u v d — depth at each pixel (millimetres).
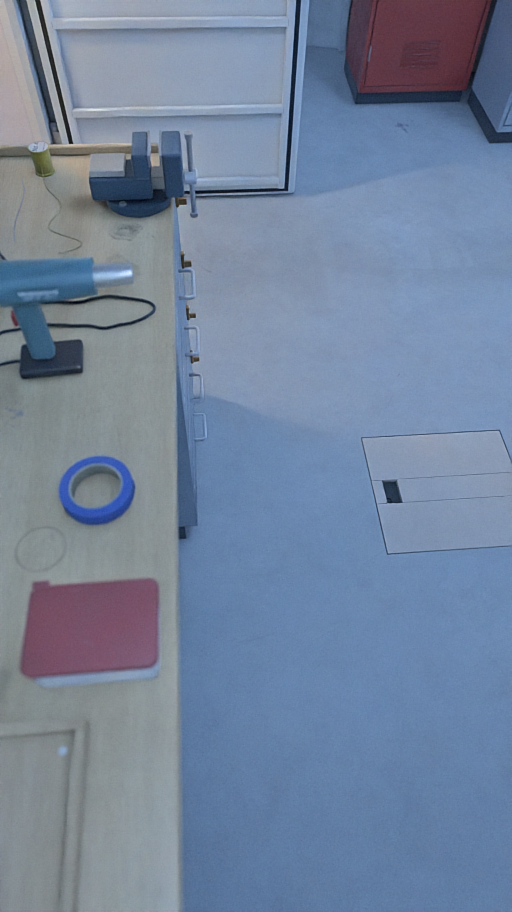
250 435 2168
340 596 1837
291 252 2744
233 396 2267
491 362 2389
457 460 2125
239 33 2392
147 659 757
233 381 2309
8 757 760
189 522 1851
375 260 2724
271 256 2726
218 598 1826
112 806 738
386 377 2335
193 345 2410
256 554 1909
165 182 1352
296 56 2478
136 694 810
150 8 2302
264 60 2477
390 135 3315
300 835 1493
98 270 980
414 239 2813
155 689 814
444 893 1435
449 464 2115
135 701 805
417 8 3100
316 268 2686
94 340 1172
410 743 1613
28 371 1099
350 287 2620
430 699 1676
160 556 922
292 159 2831
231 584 1852
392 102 3504
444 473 2094
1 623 860
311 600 1828
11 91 2510
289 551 1917
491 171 3137
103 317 1207
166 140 1334
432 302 2576
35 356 1097
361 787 1554
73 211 1399
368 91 3404
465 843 1491
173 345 1170
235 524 1967
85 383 1111
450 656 1743
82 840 718
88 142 2686
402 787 1555
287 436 2169
